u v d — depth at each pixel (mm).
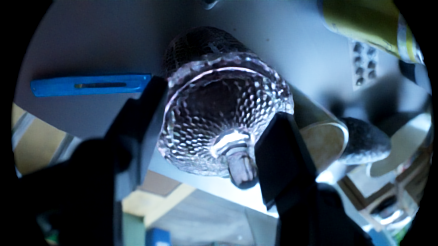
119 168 51
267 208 83
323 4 154
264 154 94
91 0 130
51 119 182
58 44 142
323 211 56
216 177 308
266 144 95
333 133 176
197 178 298
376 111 298
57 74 157
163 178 1634
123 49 160
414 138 315
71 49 148
